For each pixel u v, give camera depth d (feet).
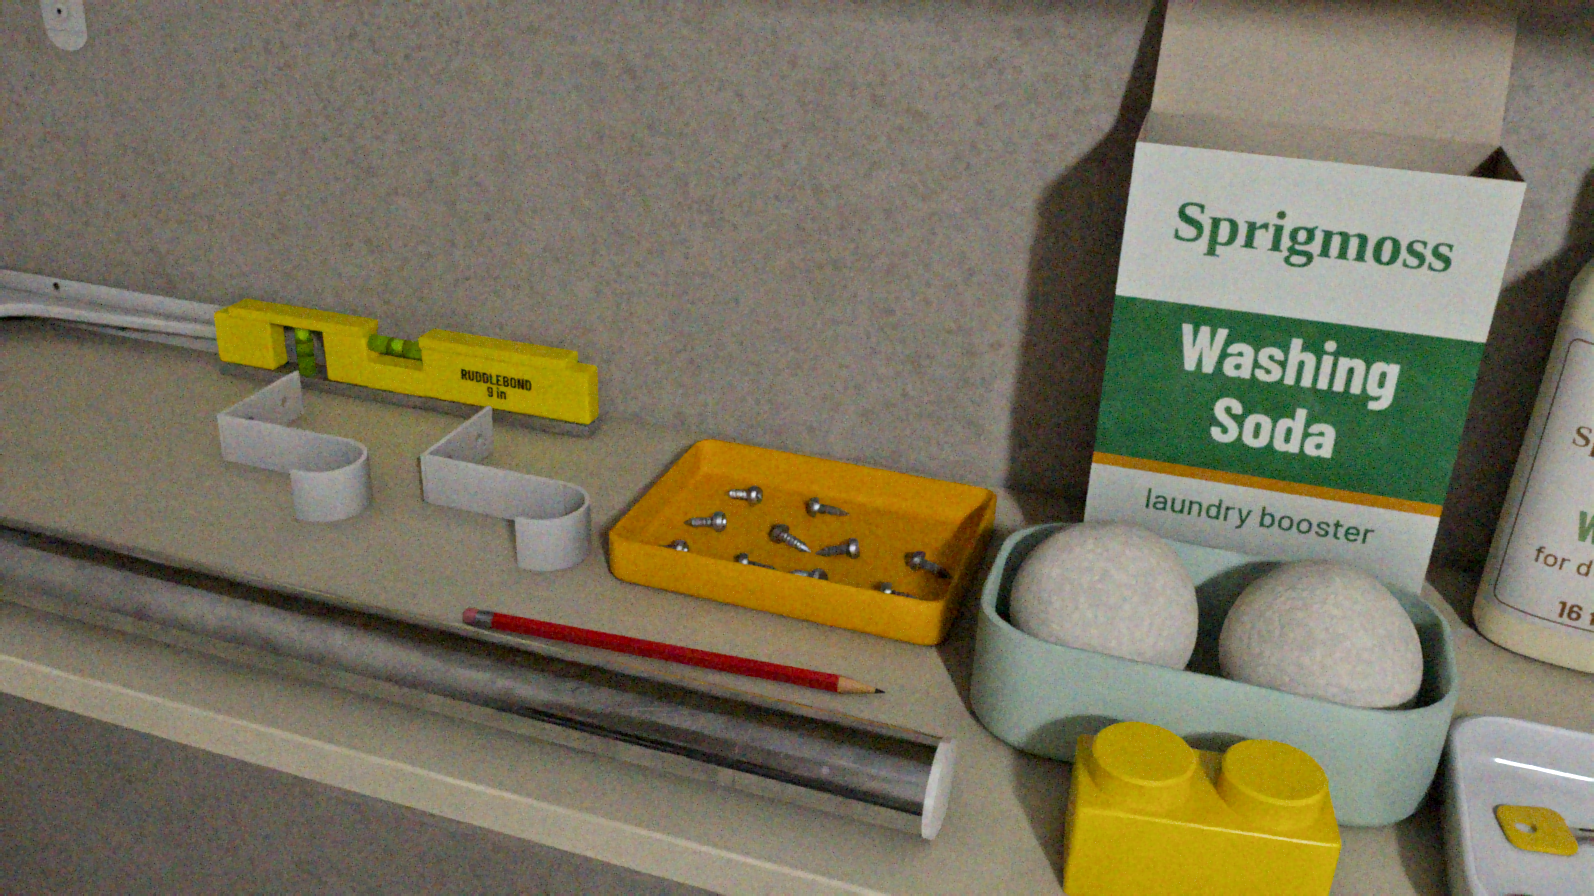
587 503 2.043
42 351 2.690
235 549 2.048
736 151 2.249
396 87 2.404
